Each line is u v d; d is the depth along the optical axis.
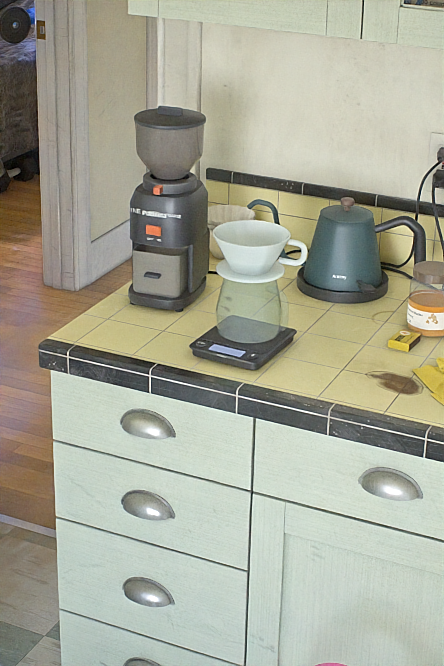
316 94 2.488
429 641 2.086
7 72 5.463
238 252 2.048
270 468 2.086
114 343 2.164
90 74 4.567
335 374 2.075
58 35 4.393
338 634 2.159
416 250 2.351
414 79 2.395
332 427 1.967
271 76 2.514
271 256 2.063
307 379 2.057
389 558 2.051
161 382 2.073
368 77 2.431
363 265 2.339
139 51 4.861
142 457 2.190
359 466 2.013
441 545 2.001
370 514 2.036
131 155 4.964
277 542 2.133
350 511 2.050
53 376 2.208
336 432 1.968
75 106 4.494
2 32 5.717
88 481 2.260
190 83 2.572
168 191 2.235
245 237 2.142
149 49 4.898
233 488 2.133
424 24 2.004
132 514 2.210
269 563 2.156
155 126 2.178
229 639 2.254
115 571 2.310
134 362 2.095
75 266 4.718
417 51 2.373
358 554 2.083
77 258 4.710
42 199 4.673
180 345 2.163
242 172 2.617
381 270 2.396
